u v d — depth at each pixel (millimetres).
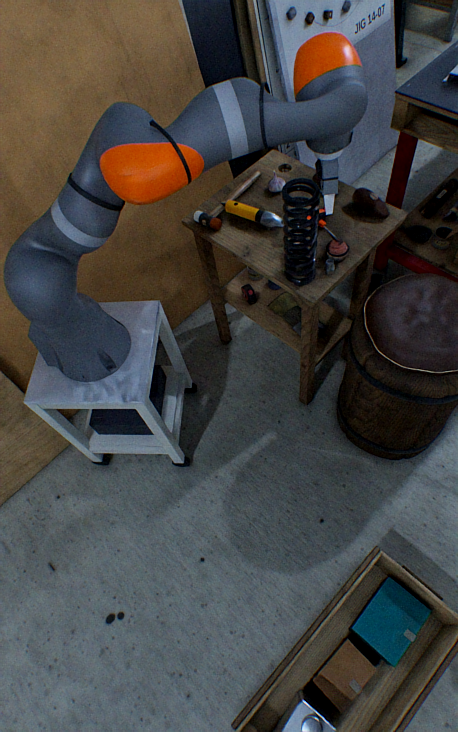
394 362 1289
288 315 1836
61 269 1110
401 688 1396
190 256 2140
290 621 1587
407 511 1721
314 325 1487
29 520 1879
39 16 1358
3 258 1594
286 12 1874
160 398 1792
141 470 1930
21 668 1613
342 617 1543
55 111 1498
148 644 1604
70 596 1714
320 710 1321
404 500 1742
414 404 1387
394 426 1565
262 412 1995
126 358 1441
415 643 1482
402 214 1449
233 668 1538
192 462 1921
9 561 1805
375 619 1427
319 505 1771
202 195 2032
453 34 3285
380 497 1758
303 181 1131
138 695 1532
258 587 1653
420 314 1326
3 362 1761
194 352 2192
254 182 1608
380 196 2561
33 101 1444
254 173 1594
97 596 1703
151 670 1563
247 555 1712
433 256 1948
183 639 1599
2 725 1534
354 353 1431
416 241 2000
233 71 1944
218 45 1837
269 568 1681
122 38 1534
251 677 1519
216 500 1829
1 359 1751
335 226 1457
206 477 1881
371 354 1372
